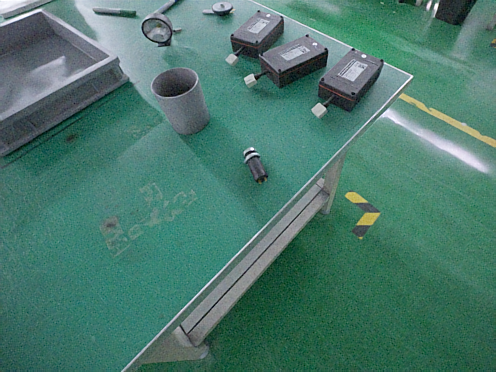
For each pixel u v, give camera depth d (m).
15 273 0.360
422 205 1.209
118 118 0.537
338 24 2.216
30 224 0.402
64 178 0.451
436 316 0.948
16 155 0.484
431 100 1.633
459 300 0.977
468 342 0.901
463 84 1.719
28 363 0.300
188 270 0.358
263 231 0.395
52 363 0.300
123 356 0.303
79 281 0.352
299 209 1.006
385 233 1.134
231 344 0.909
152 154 0.479
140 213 0.410
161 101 0.440
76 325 0.322
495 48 1.961
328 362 0.875
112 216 0.408
